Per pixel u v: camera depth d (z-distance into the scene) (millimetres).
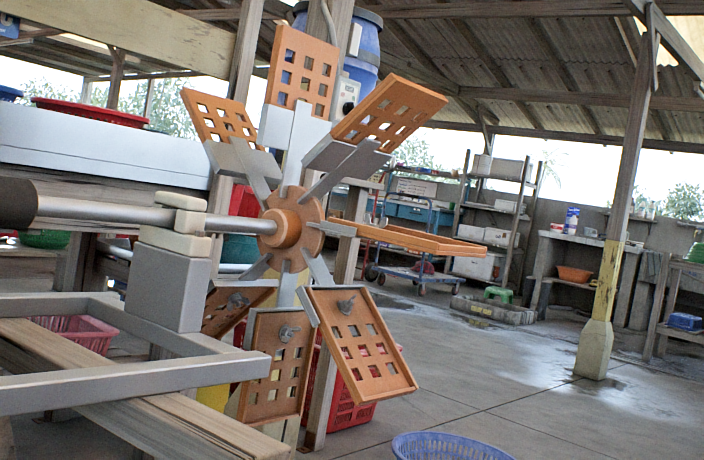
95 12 1468
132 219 920
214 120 1265
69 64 13171
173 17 1622
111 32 1505
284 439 1964
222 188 1790
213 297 1214
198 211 972
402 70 7009
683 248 7283
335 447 2418
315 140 1220
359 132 1059
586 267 7886
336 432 2569
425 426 2820
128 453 2069
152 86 13074
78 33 1446
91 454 2016
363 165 1140
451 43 7253
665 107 6567
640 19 4028
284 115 1149
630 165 4256
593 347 4290
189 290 946
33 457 1929
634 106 4263
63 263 4062
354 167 1128
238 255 2347
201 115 1244
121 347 3176
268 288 1290
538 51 6784
